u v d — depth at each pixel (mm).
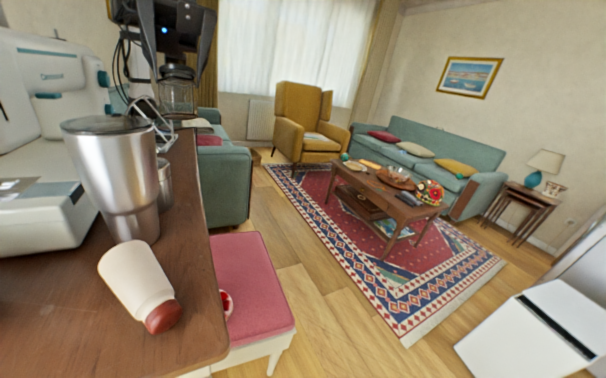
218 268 638
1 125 184
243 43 2293
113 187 224
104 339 189
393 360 857
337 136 2496
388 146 2941
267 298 572
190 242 335
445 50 2651
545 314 668
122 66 1542
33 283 217
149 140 242
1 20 244
